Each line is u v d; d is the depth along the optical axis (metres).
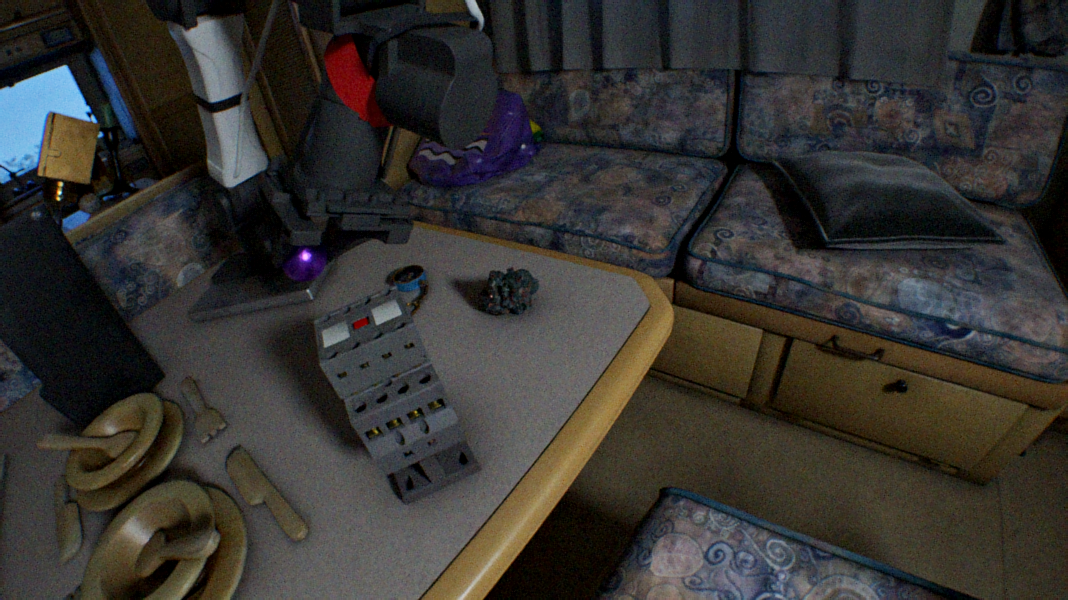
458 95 0.233
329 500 0.279
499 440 0.303
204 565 0.231
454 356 0.382
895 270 0.681
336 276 0.541
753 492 0.863
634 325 0.373
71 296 0.327
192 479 0.305
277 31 1.293
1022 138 0.670
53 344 0.311
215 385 0.403
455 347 0.392
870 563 0.366
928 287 0.632
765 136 1.062
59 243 0.314
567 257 0.481
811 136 0.986
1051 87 0.600
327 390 0.372
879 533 0.705
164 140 1.669
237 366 0.423
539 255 0.492
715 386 1.050
